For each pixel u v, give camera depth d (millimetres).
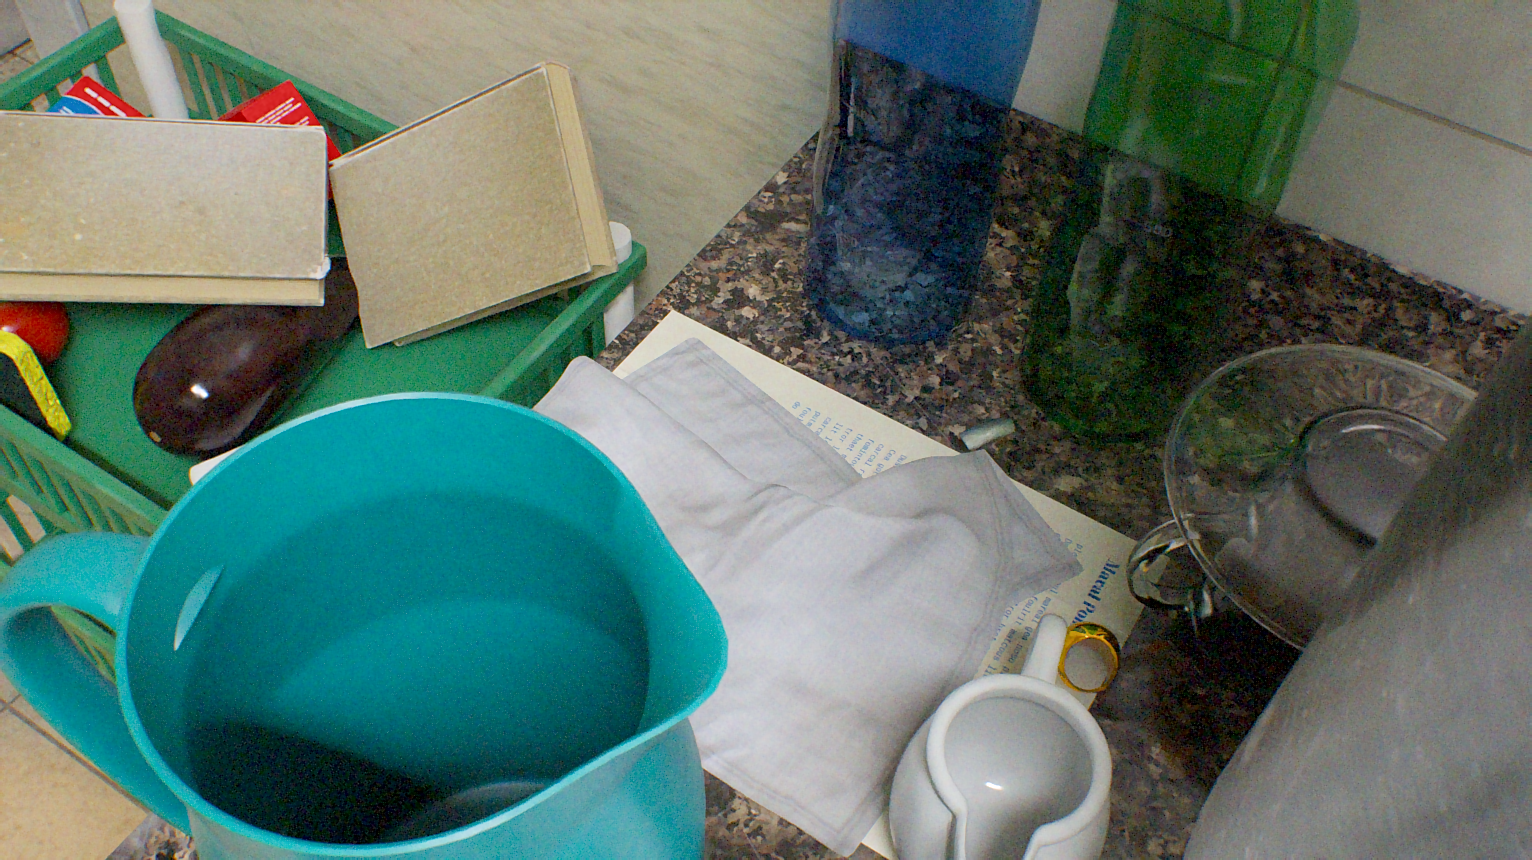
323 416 306
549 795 252
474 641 407
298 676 376
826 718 500
